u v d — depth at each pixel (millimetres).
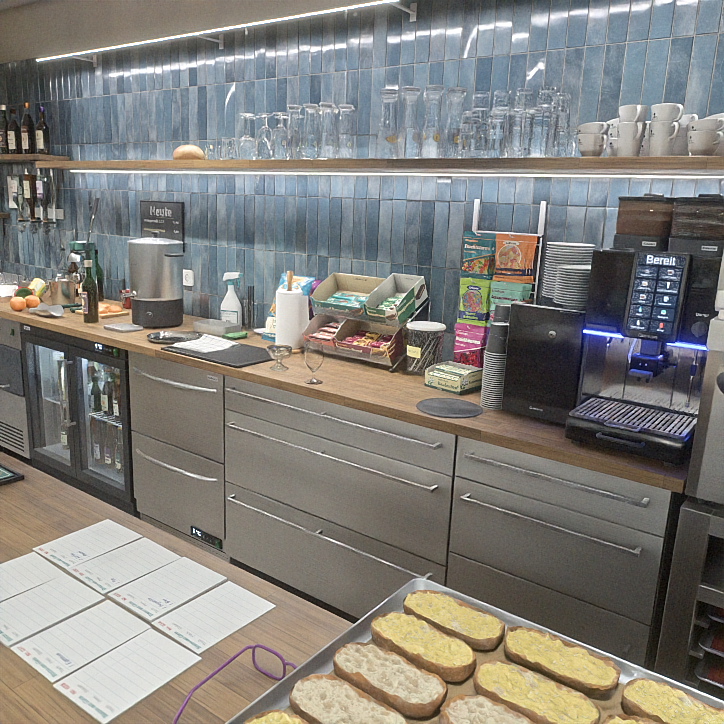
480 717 692
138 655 886
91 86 3795
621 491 1731
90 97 3819
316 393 2278
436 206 2622
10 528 1210
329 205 2933
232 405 2572
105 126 3778
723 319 1462
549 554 1881
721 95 1998
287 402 2395
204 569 1096
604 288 1811
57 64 3953
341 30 2750
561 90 2273
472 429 1940
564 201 2324
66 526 1226
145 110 3554
